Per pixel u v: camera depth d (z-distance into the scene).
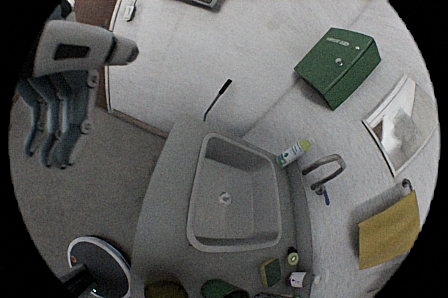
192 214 0.266
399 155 0.108
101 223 0.517
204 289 0.137
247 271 0.220
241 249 0.259
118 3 0.247
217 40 0.621
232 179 0.560
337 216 0.283
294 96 0.773
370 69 0.226
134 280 0.094
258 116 1.071
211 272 0.189
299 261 0.283
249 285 0.187
